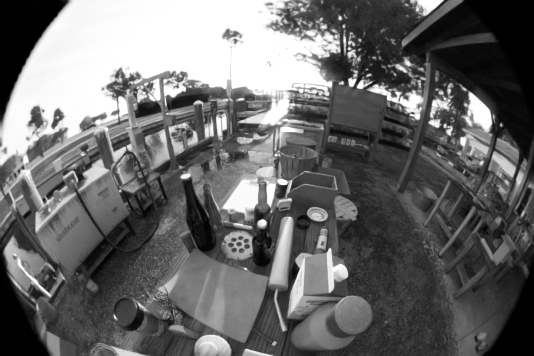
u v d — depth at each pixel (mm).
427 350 389
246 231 628
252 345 284
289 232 567
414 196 2170
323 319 186
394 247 1459
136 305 212
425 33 812
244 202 784
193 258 481
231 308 368
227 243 571
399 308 860
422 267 1151
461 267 802
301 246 576
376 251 1446
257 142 4426
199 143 3792
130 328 167
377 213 1986
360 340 722
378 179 2882
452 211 1405
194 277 439
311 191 735
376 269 1259
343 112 3211
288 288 436
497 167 2660
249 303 380
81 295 613
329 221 692
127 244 1339
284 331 320
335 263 263
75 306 471
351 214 1514
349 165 3371
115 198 1161
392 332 695
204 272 460
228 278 446
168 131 2475
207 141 4118
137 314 197
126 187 1620
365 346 667
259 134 5218
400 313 816
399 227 1726
